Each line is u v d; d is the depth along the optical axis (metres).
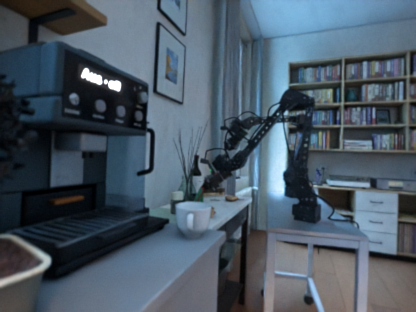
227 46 1.941
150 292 0.289
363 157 2.913
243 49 3.433
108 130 0.402
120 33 0.999
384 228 2.455
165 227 0.552
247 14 2.865
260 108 3.328
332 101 3.061
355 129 2.954
